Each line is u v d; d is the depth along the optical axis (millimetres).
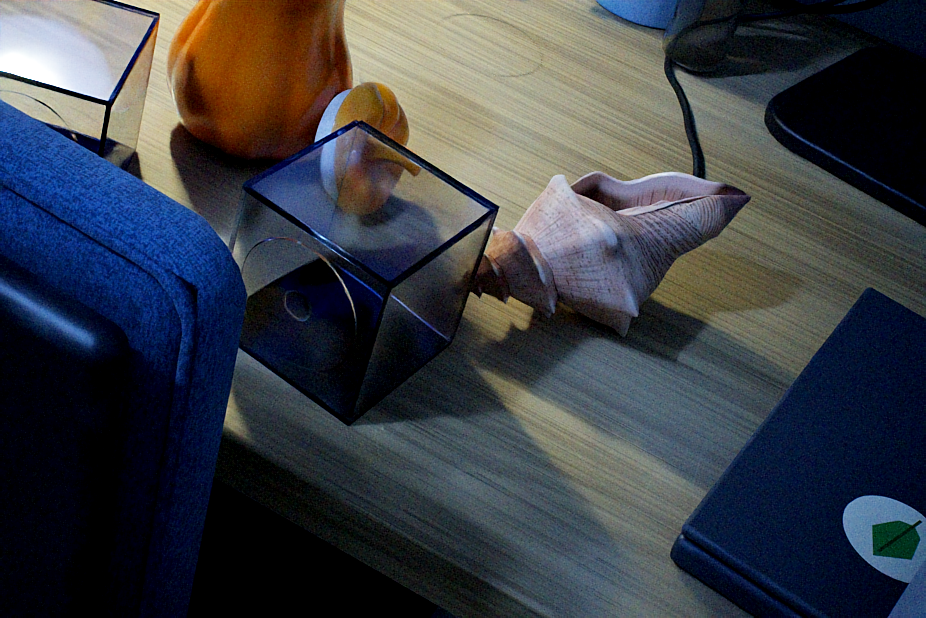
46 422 472
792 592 595
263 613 901
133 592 551
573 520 629
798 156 907
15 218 478
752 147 902
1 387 476
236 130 734
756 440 661
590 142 863
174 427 492
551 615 588
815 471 654
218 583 911
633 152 866
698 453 680
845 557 617
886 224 871
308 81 733
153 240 461
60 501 489
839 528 630
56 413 467
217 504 963
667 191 752
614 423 682
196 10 745
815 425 678
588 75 922
